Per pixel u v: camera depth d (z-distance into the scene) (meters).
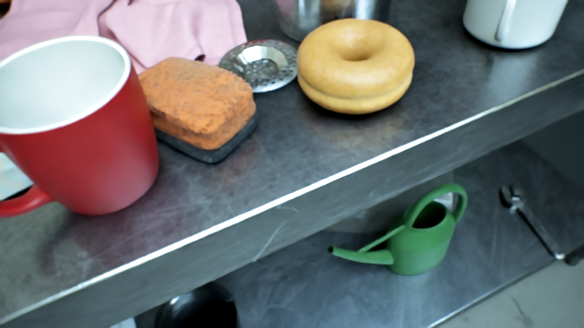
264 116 0.353
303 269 0.978
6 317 0.255
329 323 0.896
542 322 1.068
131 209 0.300
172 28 0.408
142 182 0.295
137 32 0.411
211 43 0.423
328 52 0.338
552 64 0.374
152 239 0.284
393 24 0.428
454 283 0.936
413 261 0.906
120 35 0.406
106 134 0.247
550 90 0.362
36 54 0.281
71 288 0.265
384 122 0.341
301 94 0.368
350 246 1.009
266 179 0.310
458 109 0.345
